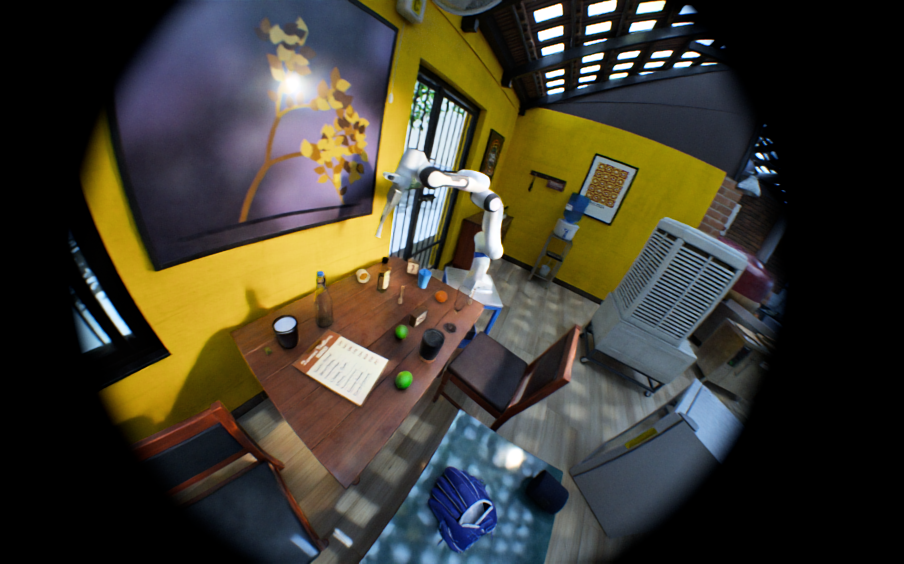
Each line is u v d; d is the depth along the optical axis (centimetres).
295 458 85.9
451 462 69.9
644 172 215.1
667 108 177.9
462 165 217.2
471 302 115.7
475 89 156.3
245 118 52.3
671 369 134.2
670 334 132.5
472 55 131.6
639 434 70.9
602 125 225.2
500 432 121.1
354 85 76.7
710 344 179.8
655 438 63.9
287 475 77.9
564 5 101.3
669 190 203.7
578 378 168.6
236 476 53.4
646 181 216.8
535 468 70.2
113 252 35.3
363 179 105.3
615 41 124.9
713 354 169.2
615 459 77.4
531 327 220.8
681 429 55.5
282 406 52.6
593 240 275.6
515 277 313.6
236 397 88.1
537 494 56.4
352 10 58.7
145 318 49.2
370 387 64.9
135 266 41.4
